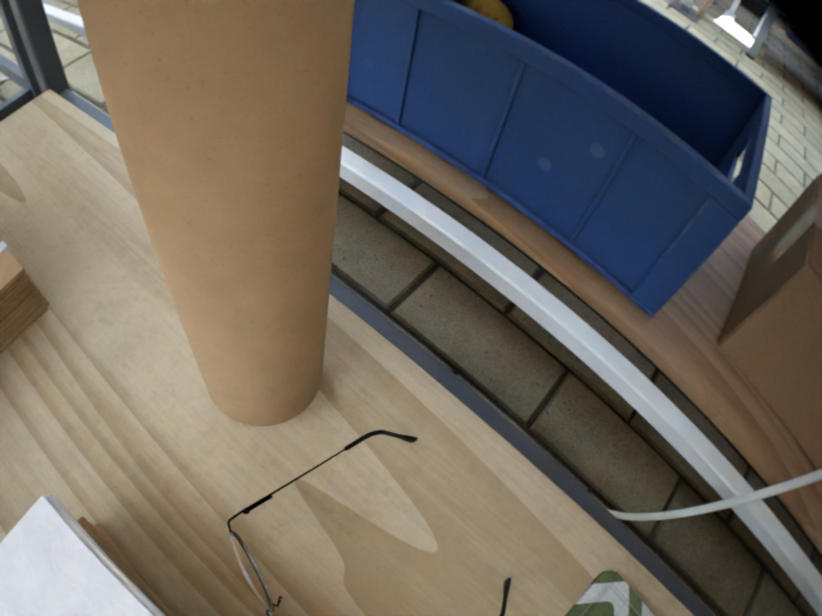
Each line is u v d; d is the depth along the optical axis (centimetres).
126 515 32.4
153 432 34.6
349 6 11.7
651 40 41.8
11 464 33.2
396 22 37.6
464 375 57.0
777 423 37.9
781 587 46.6
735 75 36.4
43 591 25.3
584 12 45.4
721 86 38.9
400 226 64.1
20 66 51.9
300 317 24.0
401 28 37.8
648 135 28.9
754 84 35.1
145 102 12.1
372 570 31.6
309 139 14.7
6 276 32.7
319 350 29.9
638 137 30.1
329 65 12.7
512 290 40.2
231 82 11.5
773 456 36.6
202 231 17.0
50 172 44.2
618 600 30.3
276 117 13.1
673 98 45.3
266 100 12.4
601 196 36.3
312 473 33.9
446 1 32.4
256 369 26.9
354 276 60.8
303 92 12.8
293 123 13.6
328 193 18.2
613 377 37.6
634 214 35.2
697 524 50.0
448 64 37.7
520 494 33.7
